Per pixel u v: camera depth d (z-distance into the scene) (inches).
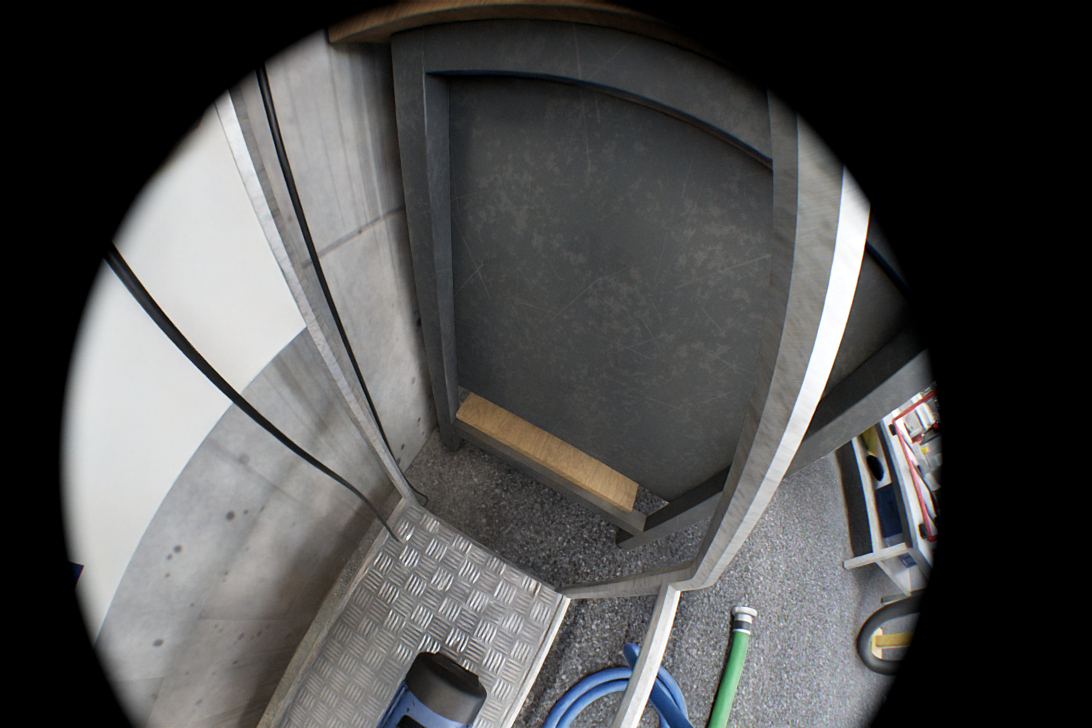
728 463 15.27
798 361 2.21
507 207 10.79
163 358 3.85
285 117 4.96
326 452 17.90
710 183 6.07
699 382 12.72
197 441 5.59
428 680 13.95
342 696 17.37
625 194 8.08
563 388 18.84
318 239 9.84
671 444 17.16
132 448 3.66
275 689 19.94
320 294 11.73
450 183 10.71
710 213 6.88
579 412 19.85
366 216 11.41
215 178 2.91
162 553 7.70
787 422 2.77
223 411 6.16
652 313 11.55
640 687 7.96
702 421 14.36
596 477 25.65
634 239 9.37
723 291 8.77
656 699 14.36
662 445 17.71
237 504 11.84
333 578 25.31
